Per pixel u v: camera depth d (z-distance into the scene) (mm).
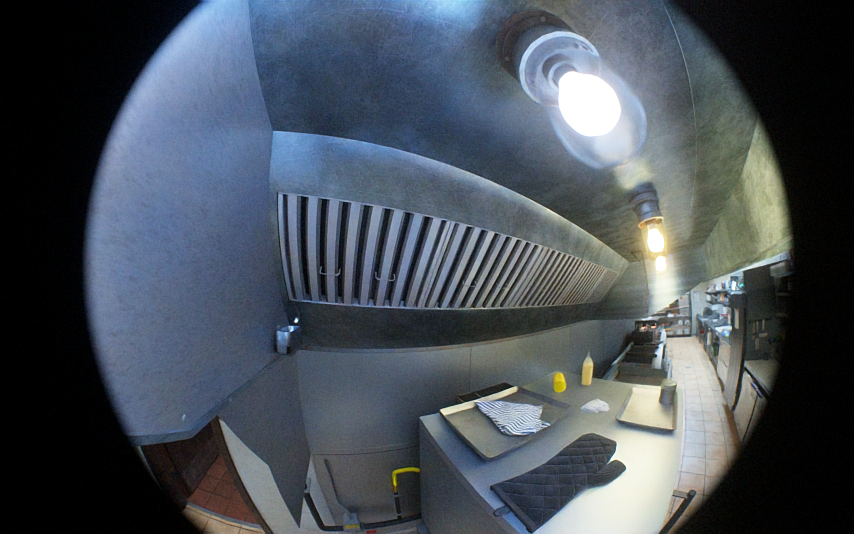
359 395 717
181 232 102
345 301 600
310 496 376
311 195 385
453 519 262
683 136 141
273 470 203
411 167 428
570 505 134
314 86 197
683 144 158
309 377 639
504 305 896
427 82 226
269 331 404
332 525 361
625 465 156
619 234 757
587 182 436
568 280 1012
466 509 241
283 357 474
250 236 293
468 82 224
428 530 378
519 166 430
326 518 374
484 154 403
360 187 418
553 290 1000
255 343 317
